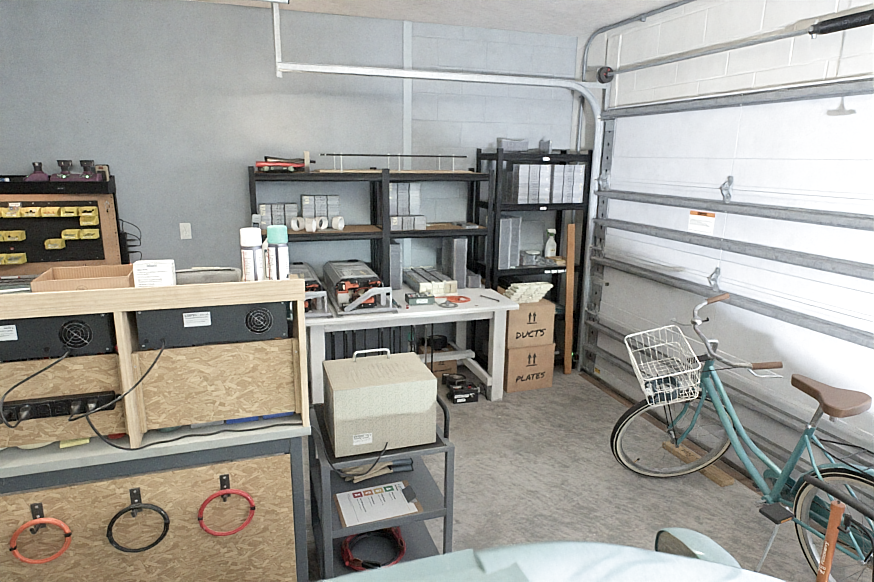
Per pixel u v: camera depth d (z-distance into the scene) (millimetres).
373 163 4288
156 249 3945
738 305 3075
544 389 4318
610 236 4221
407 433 2048
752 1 3004
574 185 4378
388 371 2096
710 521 2769
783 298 2866
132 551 1722
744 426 3145
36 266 3691
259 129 3976
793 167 2772
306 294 3417
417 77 3679
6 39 3407
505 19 4041
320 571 2248
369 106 4180
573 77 4648
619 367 4124
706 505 2897
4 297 1479
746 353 3121
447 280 4099
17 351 1558
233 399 1804
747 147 3029
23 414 1554
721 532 2688
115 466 1686
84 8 3494
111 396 1651
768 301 2966
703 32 3334
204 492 1783
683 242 3503
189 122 3825
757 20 2982
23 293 1498
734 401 3221
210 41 3753
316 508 2508
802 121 2722
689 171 3425
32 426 1634
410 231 4010
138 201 3839
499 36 4370
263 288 1687
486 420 3796
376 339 4633
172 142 3821
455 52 4290
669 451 3414
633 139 3914
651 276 3733
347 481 2347
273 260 1745
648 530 2695
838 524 1953
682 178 3484
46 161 3617
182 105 3788
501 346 3997
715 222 3268
